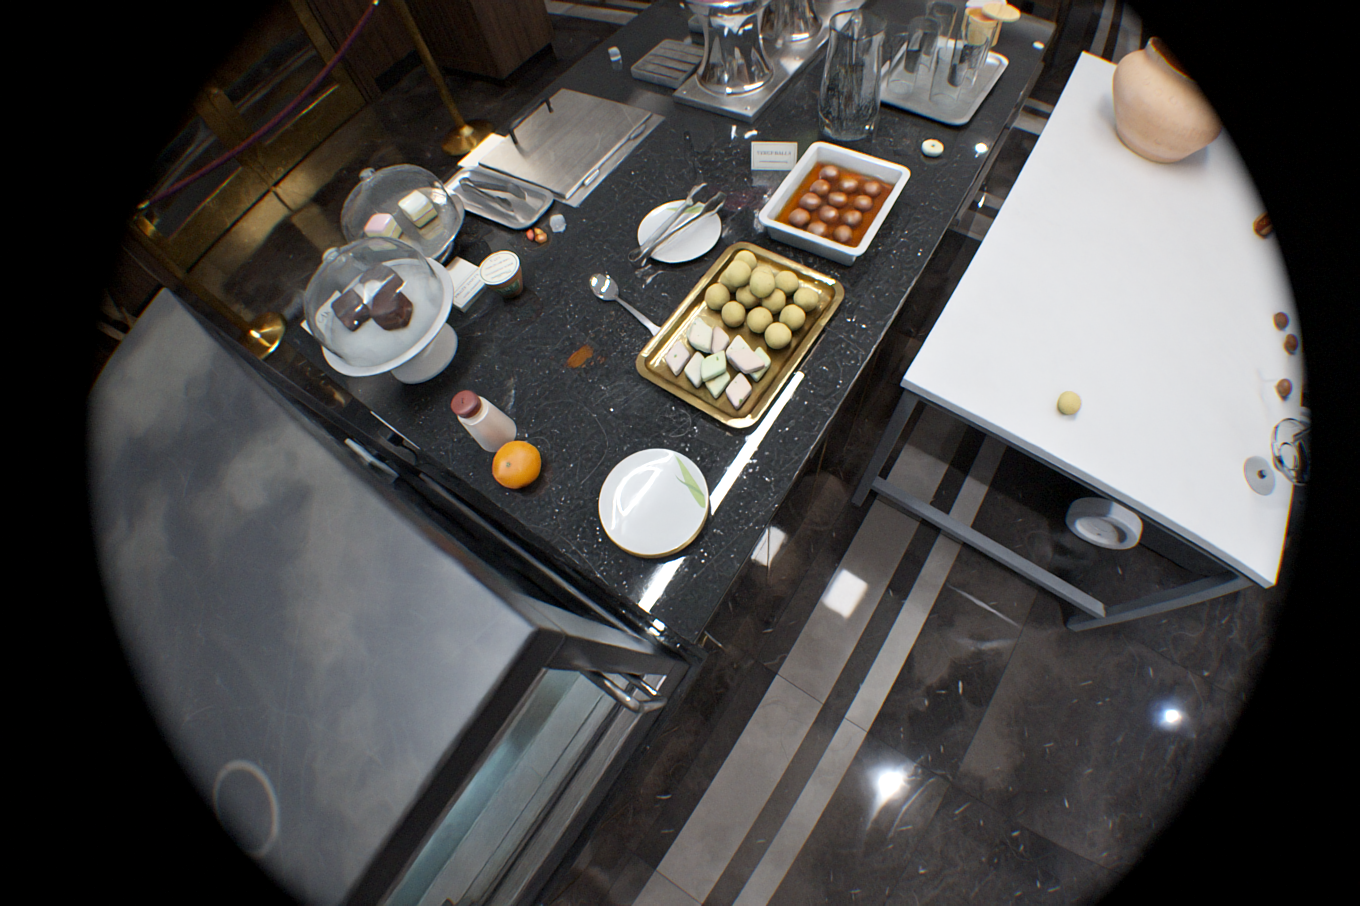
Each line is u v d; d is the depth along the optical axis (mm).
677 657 800
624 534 706
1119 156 1136
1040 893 1127
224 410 371
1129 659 1336
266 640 291
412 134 2776
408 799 247
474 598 289
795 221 899
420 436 839
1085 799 1209
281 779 255
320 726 267
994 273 1027
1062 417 885
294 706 272
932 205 920
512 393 852
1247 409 843
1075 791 1222
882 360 1258
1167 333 927
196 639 295
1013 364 938
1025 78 1058
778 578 1557
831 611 1501
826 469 1361
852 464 1678
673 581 697
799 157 1009
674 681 794
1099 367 915
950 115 1016
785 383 802
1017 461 1617
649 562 711
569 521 749
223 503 335
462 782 288
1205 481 803
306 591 301
